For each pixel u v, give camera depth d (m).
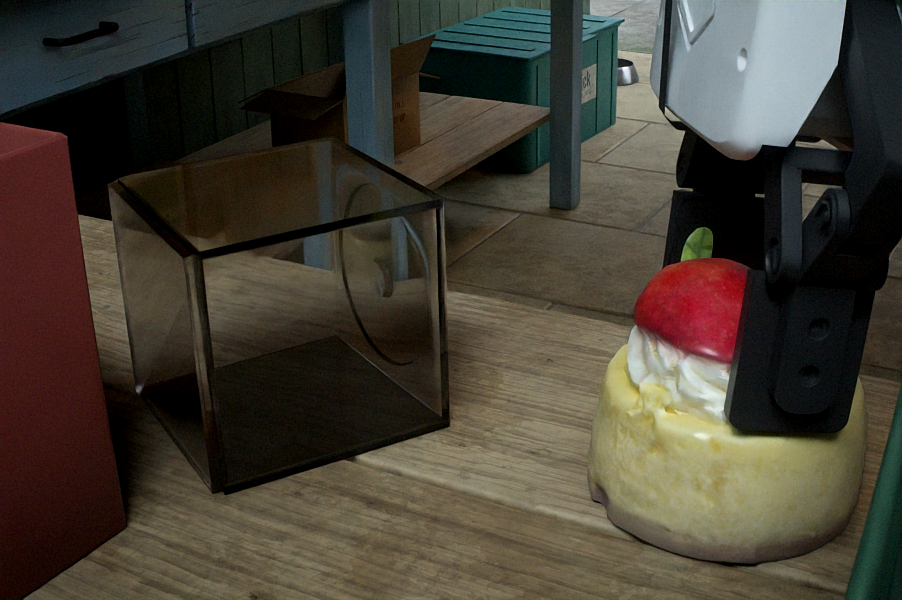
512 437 0.382
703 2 0.303
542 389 0.410
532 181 3.233
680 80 0.318
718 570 0.316
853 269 0.275
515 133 2.805
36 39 1.449
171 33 1.666
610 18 3.597
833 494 0.316
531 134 3.250
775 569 0.317
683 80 0.315
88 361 0.313
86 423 0.317
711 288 0.321
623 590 0.310
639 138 3.578
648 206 3.045
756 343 0.294
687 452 0.312
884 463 0.150
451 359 0.431
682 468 0.313
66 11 1.484
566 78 2.894
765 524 0.311
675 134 3.612
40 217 0.290
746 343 0.294
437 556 0.326
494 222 2.960
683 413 0.316
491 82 3.229
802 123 0.268
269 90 2.556
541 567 0.320
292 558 0.325
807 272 0.276
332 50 3.191
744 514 0.310
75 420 0.313
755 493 0.308
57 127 2.385
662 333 0.322
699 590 0.309
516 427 0.388
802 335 0.287
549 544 0.330
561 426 0.387
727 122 0.278
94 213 2.089
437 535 0.335
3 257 0.282
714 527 0.314
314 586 0.314
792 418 0.302
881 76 0.251
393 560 0.324
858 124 0.255
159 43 1.648
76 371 0.310
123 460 0.372
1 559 0.298
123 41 1.585
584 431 0.384
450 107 3.014
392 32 3.433
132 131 2.464
